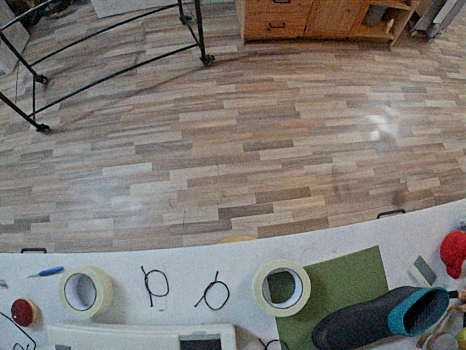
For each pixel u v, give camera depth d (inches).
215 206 52.35
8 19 57.88
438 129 60.42
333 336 17.06
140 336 15.77
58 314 18.61
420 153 57.63
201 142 57.11
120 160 55.31
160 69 64.21
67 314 18.70
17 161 54.68
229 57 65.85
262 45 67.73
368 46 69.73
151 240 49.64
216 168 55.11
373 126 59.75
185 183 53.85
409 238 21.70
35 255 20.32
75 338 15.30
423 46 72.10
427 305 16.75
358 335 16.61
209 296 19.95
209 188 53.60
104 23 71.48
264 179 54.50
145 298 19.68
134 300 19.57
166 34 68.95
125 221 50.75
